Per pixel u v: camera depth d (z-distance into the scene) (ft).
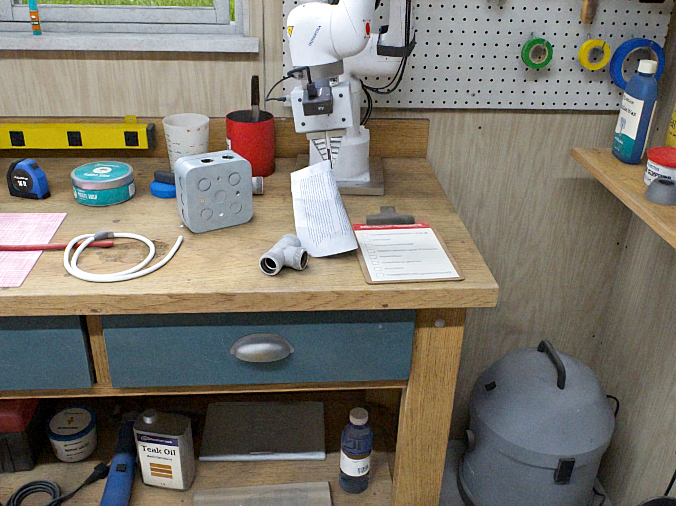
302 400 5.848
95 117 4.765
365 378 3.786
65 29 4.592
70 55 4.589
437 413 4.028
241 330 3.559
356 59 4.178
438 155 5.178
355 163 4.477
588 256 5.738
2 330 3.431
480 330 6.010
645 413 5.397
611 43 4.800
